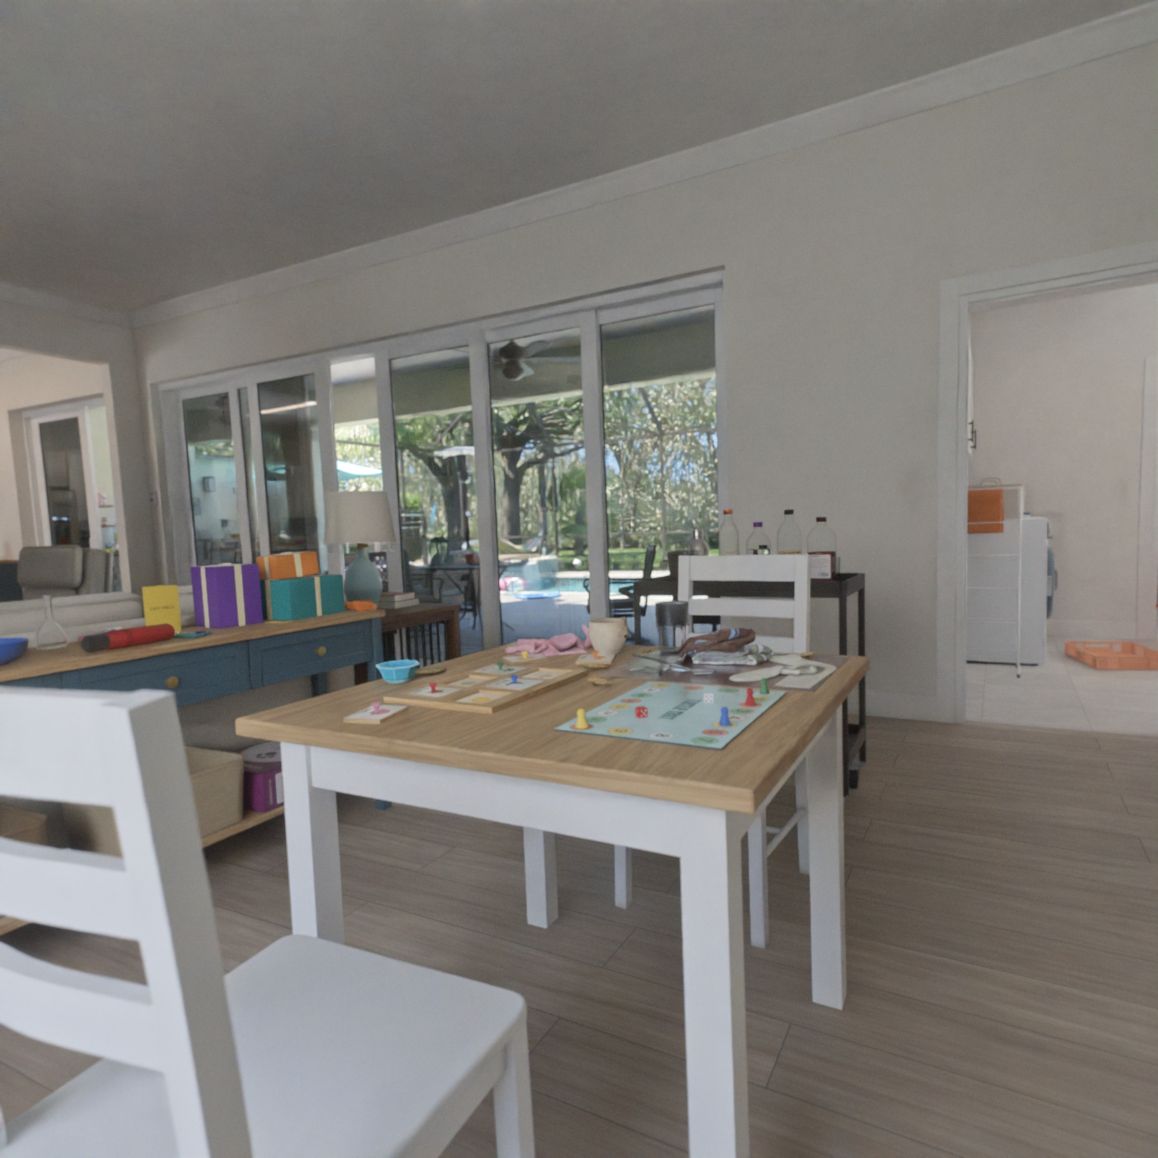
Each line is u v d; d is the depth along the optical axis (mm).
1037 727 3665
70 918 583
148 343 6642
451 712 1270
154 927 537
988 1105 1366
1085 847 2368
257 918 2112
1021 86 3427
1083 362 5971
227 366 6179
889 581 3873
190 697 2188
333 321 5570
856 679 1479
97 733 533
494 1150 1301
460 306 5008
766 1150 1281
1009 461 6266
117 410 6611
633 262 4387
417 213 4754
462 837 2596
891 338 3765
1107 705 4029
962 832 2499
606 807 1017
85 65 3237
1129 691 4316
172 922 533
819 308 3915
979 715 3910
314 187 4366
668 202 4253
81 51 3148
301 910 1328
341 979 1028
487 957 1869
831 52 3310
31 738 557
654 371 7974
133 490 6731
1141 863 2257
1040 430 6144
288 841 1328
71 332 6295
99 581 4793
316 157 4028
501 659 1767
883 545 3871
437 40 3120
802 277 3942
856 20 3113
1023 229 3466
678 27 3097
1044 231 3430
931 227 3640
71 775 546
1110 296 5856
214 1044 565
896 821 2602
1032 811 2656
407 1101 807
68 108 3546
